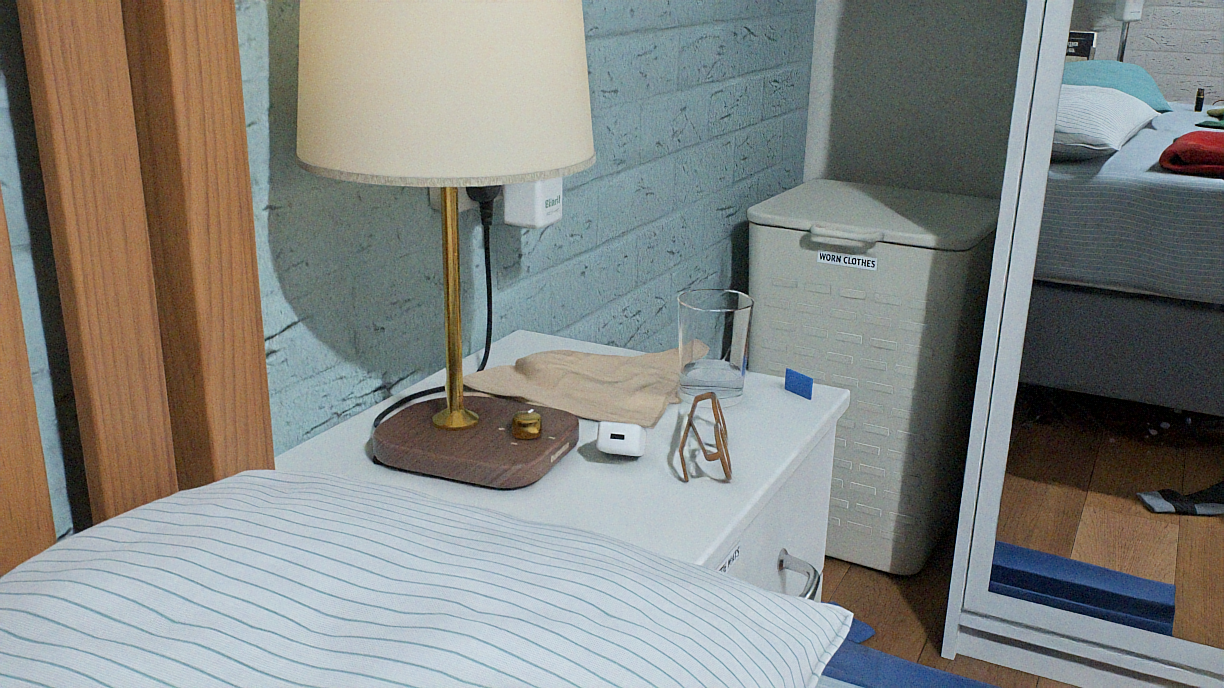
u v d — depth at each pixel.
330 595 0.535
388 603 0.527
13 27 0.708
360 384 1.075
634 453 0.941
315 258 0.990
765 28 1.890
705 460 0.973
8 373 0.676
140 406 0.768
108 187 0.717
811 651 0.606
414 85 0.782
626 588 0.558
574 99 0.847
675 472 0.950
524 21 0.795
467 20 0.775
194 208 0.762
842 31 2.099
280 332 0.966
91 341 0.725
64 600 0.515
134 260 0.744
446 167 0.795
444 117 0.787
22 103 0.721
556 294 1.392
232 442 0.830
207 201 0.771
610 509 0.885
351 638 0.502
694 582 0.602
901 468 1.816
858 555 1.905
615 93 1.445
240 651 0.489
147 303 0.759
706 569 0.646
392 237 1.082
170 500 0.635
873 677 1.598
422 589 0.537
